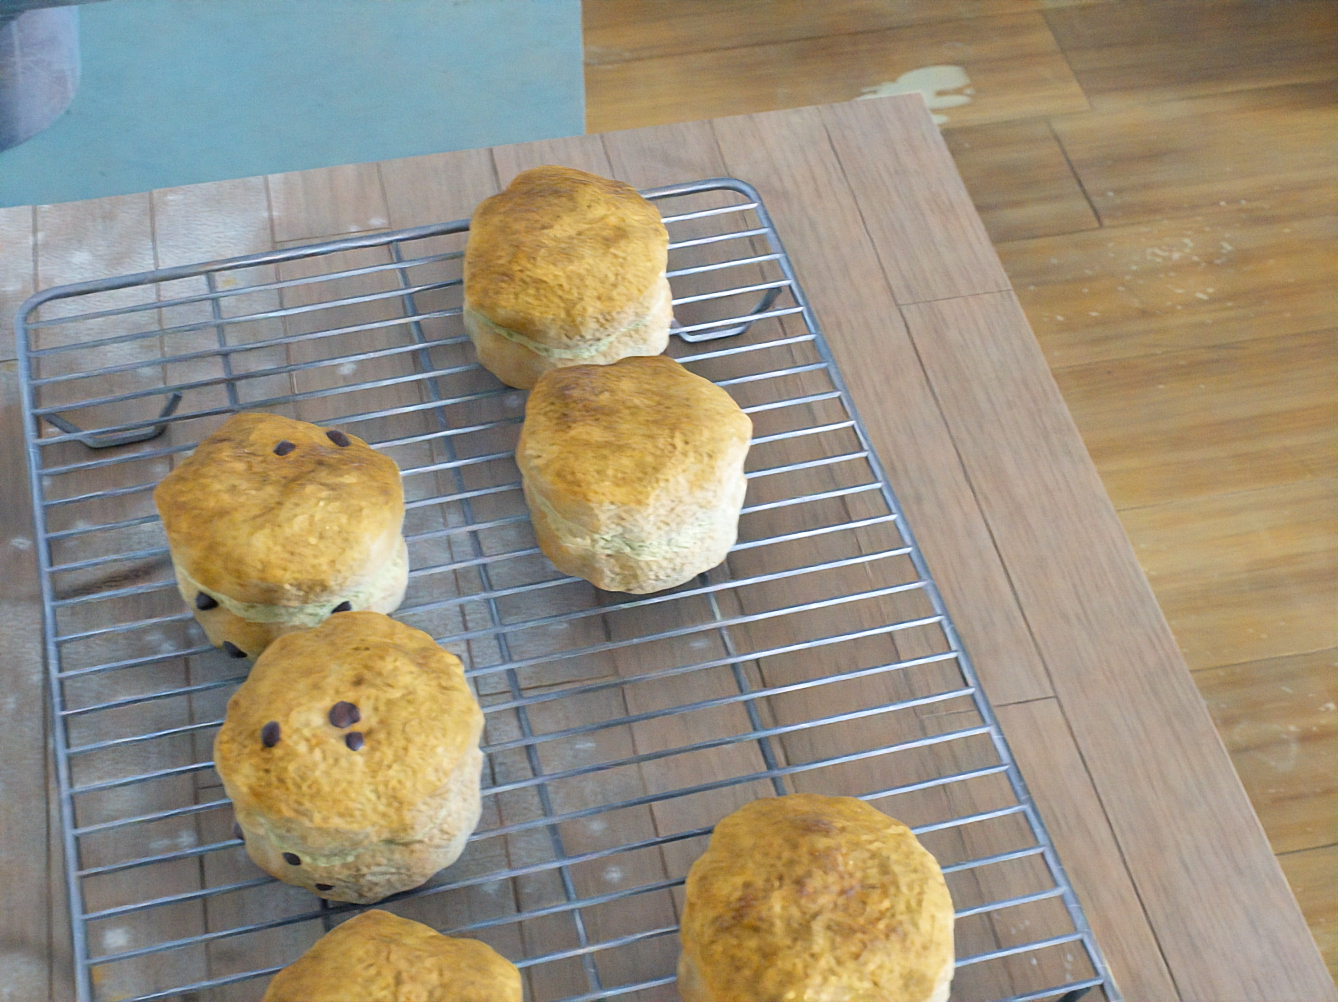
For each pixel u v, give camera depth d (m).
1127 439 2.025
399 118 1.645
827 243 0.823
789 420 0.761
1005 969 0.616
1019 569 0.715
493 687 0.684
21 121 1.134
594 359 0.723
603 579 0.674
